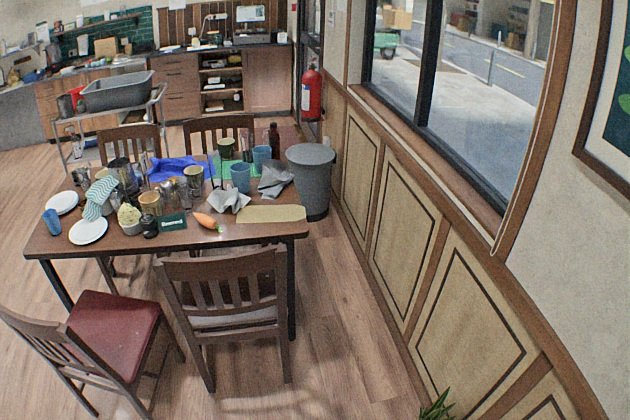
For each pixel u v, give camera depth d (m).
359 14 1.910
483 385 0.964
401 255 1.609
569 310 0.639
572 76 0.581
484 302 0.989
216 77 4.153
